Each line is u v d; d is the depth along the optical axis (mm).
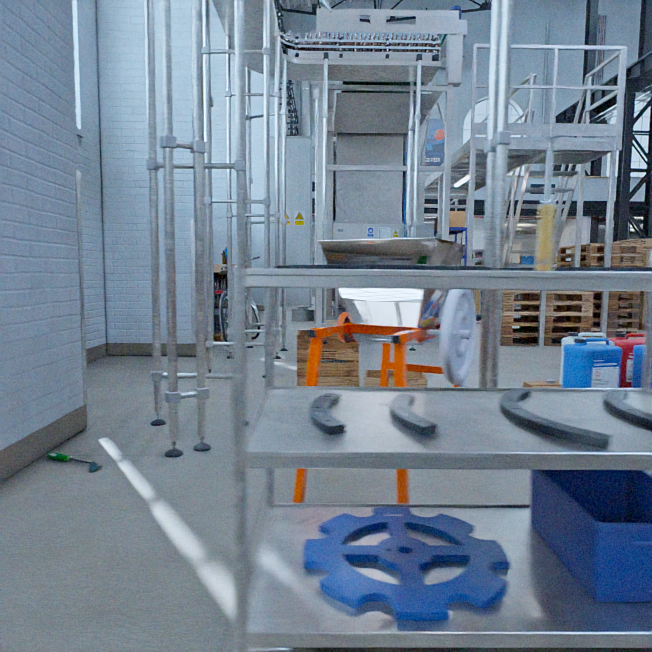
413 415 1247
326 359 3477
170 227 2642
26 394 2563
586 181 19377
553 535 1377
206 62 4597
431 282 992
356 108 7787
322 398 1410
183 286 5978
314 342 2060
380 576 1268
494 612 1136
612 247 8256
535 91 22507
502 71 2457
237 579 1030
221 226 9673
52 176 2794
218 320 7247
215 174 9585
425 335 2132
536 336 7231
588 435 1102
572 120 21001
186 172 5861
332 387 1610
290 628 1078
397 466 1025
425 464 1025
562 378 3565
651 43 17100
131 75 5759
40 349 2688
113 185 5865
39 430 2684
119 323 6009
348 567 1268
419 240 1994
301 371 3479
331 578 1221
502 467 1027
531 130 6865
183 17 5709
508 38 2436
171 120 2603
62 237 2906
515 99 22529
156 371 3280
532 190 8141
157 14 5703
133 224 5908
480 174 9065
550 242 1066
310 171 15165
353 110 7883
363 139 9241
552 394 1576
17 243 2477
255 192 13366
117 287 5971
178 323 6016
